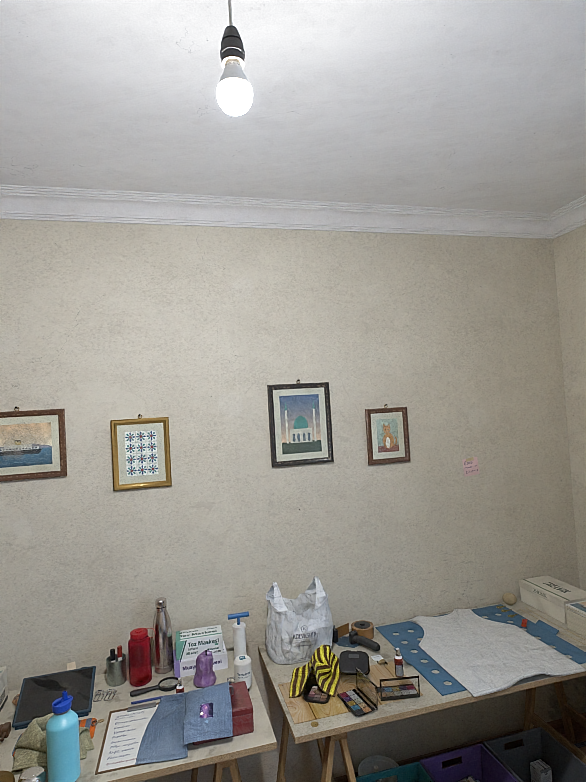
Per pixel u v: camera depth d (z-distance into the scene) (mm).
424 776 2127
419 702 1782
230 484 2294
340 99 1578
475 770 2264
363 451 2468
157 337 2244
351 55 1381
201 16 1214
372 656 2120
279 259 2407
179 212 2263
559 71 1502
